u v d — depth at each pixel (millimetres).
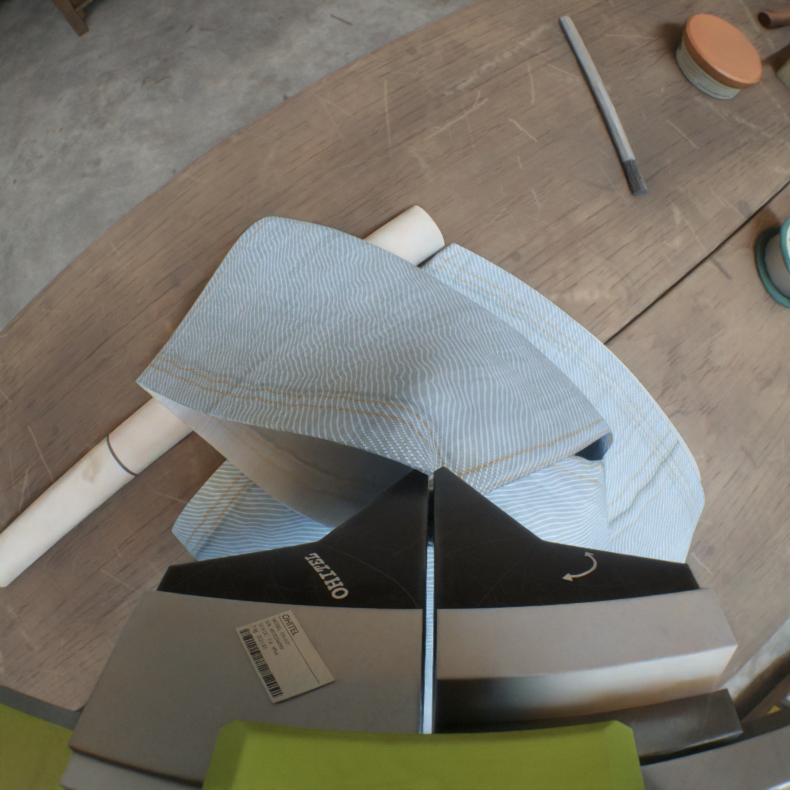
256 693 54
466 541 86
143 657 58
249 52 1237
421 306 210
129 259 302
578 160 301
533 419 160
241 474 233
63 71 1257
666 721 55
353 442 127
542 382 184
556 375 196
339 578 75
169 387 219
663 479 277
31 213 1216
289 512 226
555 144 303
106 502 291
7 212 1219
